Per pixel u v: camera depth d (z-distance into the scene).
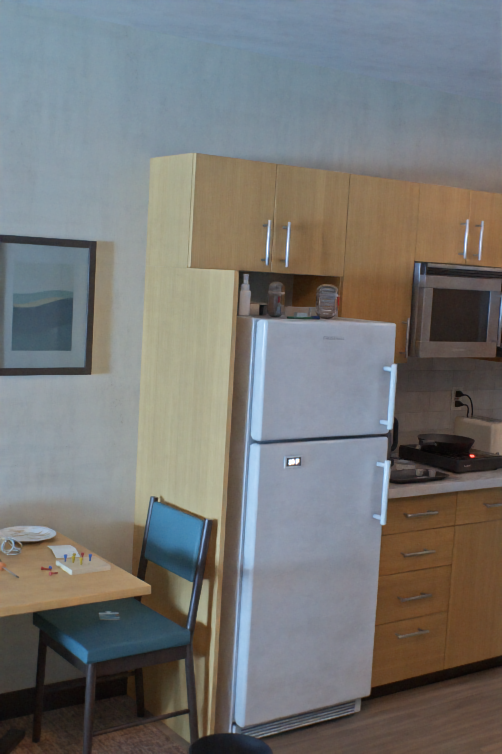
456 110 4.770
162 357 3.827
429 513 4.058
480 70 4.202
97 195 3.779
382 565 4.004
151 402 3.901
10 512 3.729
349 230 4.058
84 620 3.539
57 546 3.494
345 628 3.820
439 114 4.711
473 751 3.765
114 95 3.771
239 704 3.603
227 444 3.490
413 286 4.291
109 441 3.928
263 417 3.485
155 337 3.869
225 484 3.505
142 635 3.426
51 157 3.659
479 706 4.171
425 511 4.106
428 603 4.179
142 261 3.918
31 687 3.858
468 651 4.356
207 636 3.593
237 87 4.070
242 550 3.586
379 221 4.142
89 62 3.699
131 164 3.843
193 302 3.640
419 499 4.078
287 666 3.678
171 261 3.763
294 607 3.665
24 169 3.607
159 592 3.870
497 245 4.555
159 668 3.878
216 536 3.536
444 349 4.345
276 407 3.512
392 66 4.220
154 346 3.876
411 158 4.644
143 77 3.829
